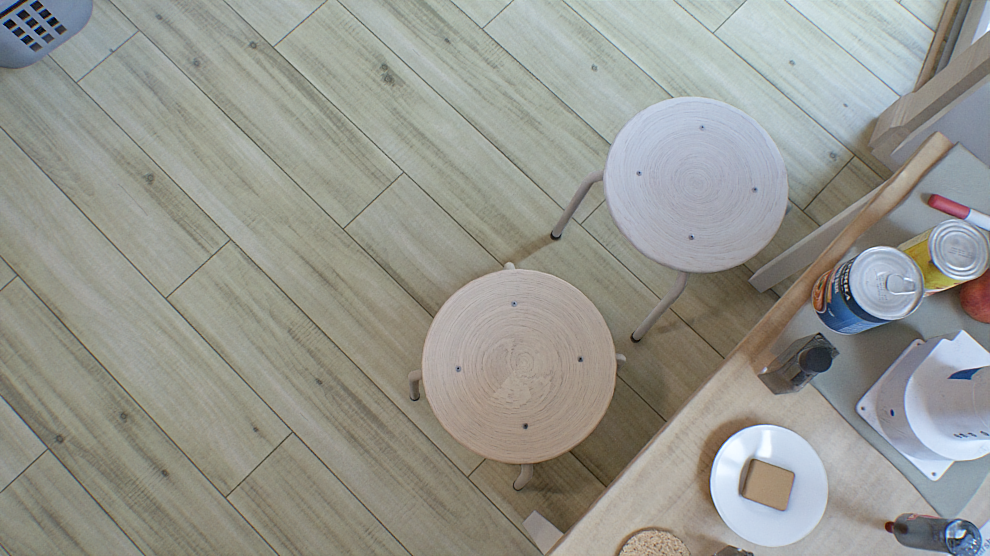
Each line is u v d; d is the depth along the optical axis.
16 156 1.857
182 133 1.876
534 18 1.955
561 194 1.862
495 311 1.342
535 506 1.713
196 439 1.729
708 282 1.824
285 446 1.730
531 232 1.841
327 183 1.857
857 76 1.939
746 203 1.391
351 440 1.735
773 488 0.989
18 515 1.690
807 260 1.544
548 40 1.944
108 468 1.713
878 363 1.041
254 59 1.919
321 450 1.729
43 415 1.734
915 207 1.085
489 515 1.707
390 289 1.807
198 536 1.687
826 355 0.924
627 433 1.749
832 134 1.906
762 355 1.043
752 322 1.806
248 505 1.703
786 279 1.829
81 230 1.822
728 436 1.020
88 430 1.729
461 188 1.860
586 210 1.855
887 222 1.080
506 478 1.724
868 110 1.920
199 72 1.909
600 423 1.752
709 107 1.427
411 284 1.810
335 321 1.789
